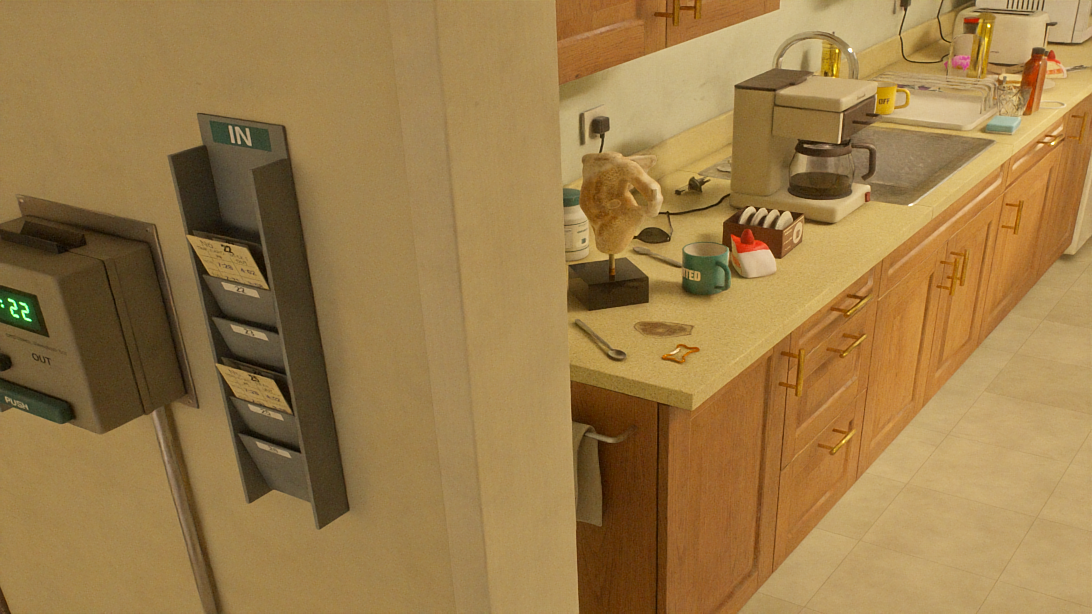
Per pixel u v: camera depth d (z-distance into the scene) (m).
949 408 3.410
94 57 1.289
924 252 2.819
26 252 1.377
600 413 1.985
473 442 1.242
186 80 1.227
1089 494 2.985
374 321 1.251
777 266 2.334
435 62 1.026
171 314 1.439
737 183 2.608
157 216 1.366
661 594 2.122
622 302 2.173
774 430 2.327
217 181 1.271
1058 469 3.096
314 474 1.370
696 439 2.038
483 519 1.298
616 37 1.961
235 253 1.227
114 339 1.390
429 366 1.221
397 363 1.264
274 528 1.557
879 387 2.854
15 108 1.414
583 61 1.903
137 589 1.862
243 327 1.304
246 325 1.300
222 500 1.593
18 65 1.369
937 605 2.604
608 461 2.029
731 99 3.108
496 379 1.239
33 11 1.307
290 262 1.241
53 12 1.289
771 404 2.272
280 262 1.229
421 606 1.461
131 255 1.376
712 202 2.701
